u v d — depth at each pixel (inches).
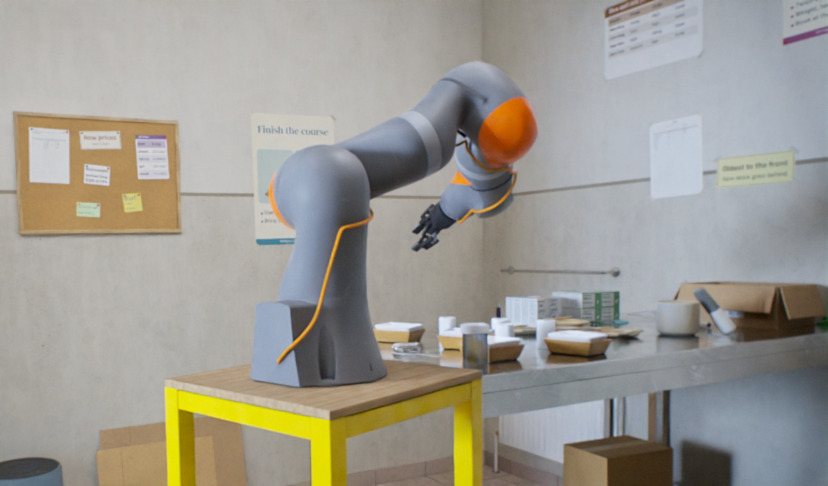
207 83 118.44
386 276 135.49
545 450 129.25
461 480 54.24
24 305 107.75
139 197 113.97
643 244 112.22
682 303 78.80
